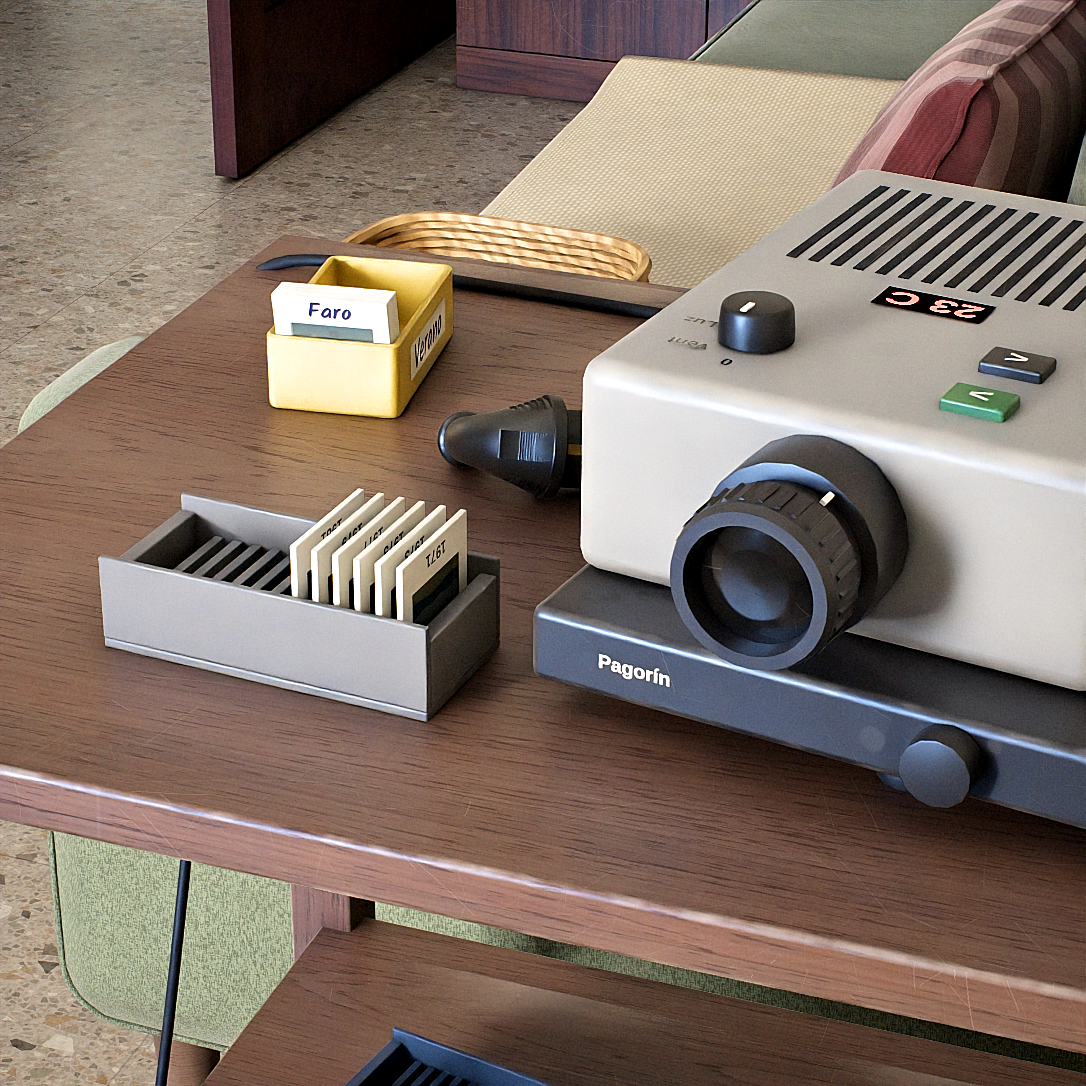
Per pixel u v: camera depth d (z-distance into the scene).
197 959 1.719
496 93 4.182
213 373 1.159
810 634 0.799
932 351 0.878
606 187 2.390
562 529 1.023
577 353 1.182
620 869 0.811
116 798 0.850
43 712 0.894
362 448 1.089
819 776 0.861
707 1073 1.331
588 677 0.880
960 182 1.506
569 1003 1.383
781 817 0.839
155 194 3.736
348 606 0.897
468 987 1.395
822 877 0.808
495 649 0.934
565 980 1.401
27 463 1.074
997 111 1.483
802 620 0.807
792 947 0.783
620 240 2.021
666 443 0.864
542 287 1.255
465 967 1.411
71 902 1.748
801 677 0.840
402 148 3.929
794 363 0.868
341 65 4.061
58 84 4.213
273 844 0.835
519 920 0.814
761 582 0.807
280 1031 1.359
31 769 0.861
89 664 0.924
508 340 1.195
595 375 0.869
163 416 1.117
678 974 1.593
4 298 3.371
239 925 1.693
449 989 1.393
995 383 0.854
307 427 1.108
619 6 4.051
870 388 0.850
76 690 0.908
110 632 0.932
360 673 0.893
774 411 0.841
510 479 1.038
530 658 0.931
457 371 1.163
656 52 4.062
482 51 4.163
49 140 3.954
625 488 0.880
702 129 2.546
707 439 0.856
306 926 1.448
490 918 0.818
